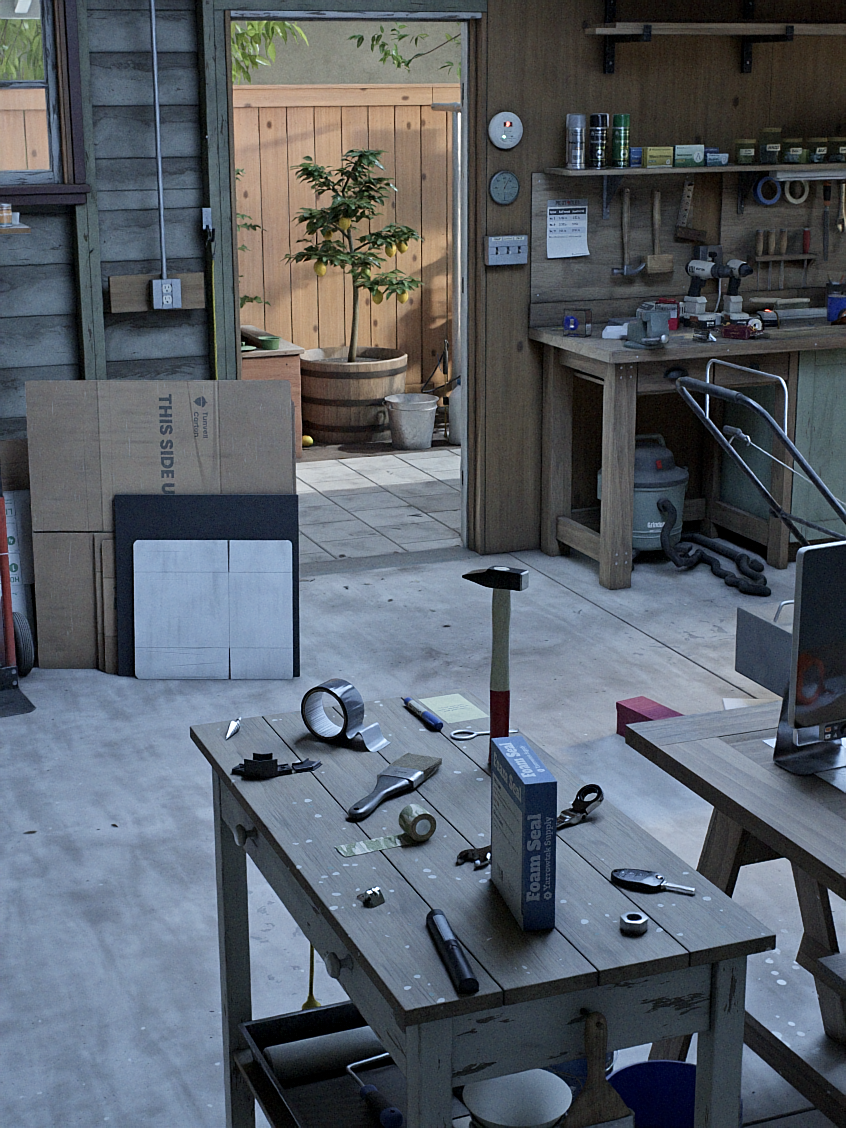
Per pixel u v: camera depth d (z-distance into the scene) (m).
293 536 5.544
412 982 2.094
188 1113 3.244
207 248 6.354
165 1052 3.447
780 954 3.817
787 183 7.032
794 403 6.614
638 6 6.668
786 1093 3.296
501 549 7.028
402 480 8.304
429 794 2.642
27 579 5.735
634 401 6.361
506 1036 2.142
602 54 6.662
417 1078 2.100
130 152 6.202
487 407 6.851
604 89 6.701
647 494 6.691
